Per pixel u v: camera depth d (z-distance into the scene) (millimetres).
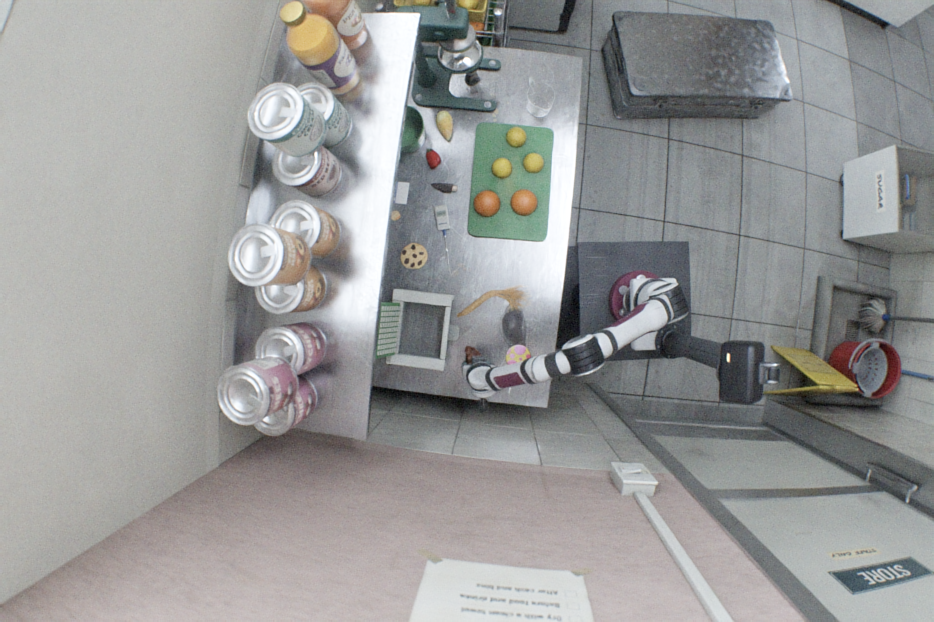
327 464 954
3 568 311
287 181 784
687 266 1430
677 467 1123
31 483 378
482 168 1423
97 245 485
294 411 797
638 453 1251
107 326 520
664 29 1865
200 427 772
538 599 564
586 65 2232
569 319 2274
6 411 349
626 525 807
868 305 2092
